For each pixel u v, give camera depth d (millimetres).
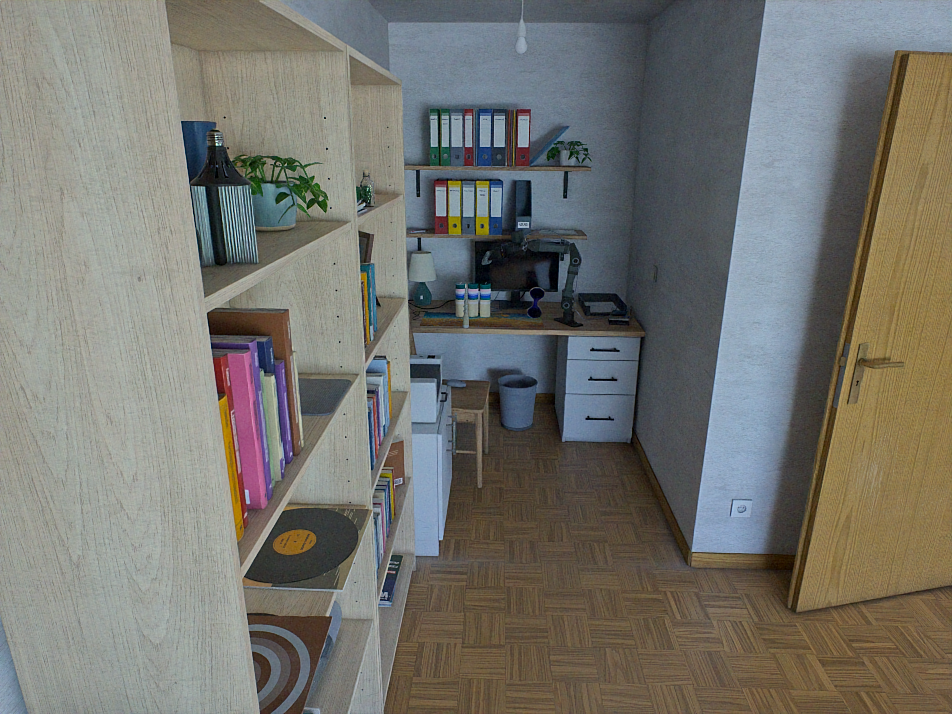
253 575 1390
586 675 2182
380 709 1906
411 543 2663
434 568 2725
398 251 2273
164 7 619
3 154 655
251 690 875
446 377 4441
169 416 744
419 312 3916
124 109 637
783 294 2361
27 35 618
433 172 4003
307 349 1543
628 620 2435
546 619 2437
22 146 652
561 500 3252
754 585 2634
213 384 741
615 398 3767
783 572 2715
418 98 3868
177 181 657
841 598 2503
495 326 3629
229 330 1077
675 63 3111
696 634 2368
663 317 3254
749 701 2084
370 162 2178
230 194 914
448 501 3236
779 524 2672
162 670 867
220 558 805
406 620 2427
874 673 2198
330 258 1469
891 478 2359
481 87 3836
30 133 647
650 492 3333
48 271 693
